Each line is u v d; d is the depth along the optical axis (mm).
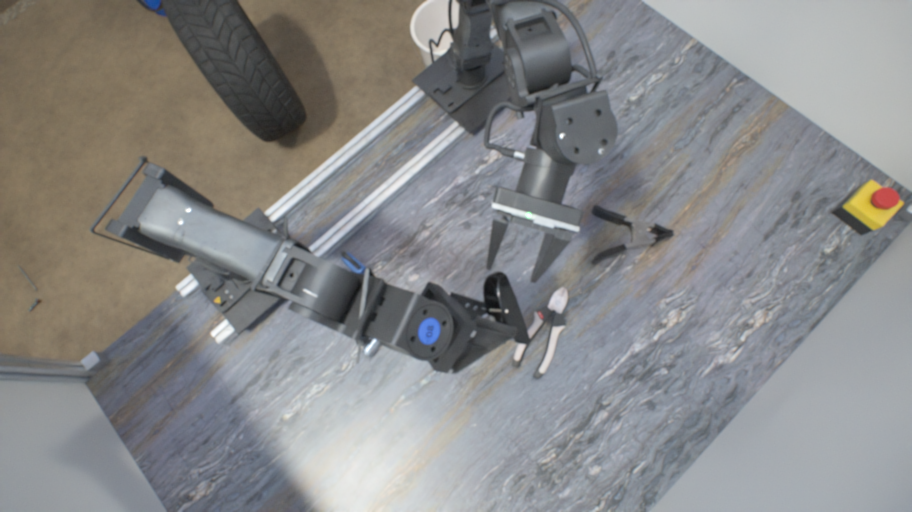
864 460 523
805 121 1020
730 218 972
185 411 941
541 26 527
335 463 894
